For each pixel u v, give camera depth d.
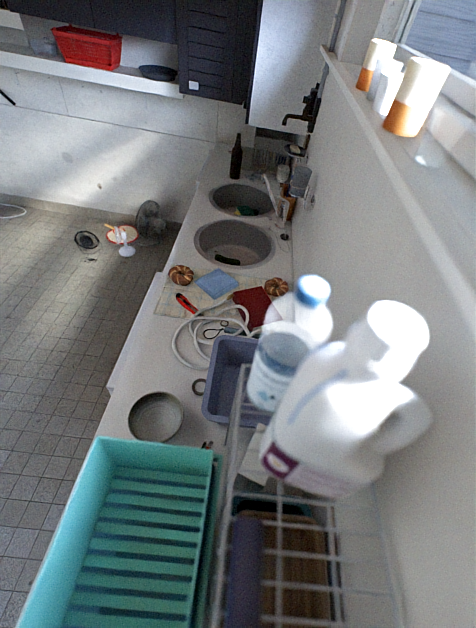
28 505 1.423
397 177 0.453
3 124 2.403
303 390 0.272
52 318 2.132
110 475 0.595
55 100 2.250
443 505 0.322
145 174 2.620
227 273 1.357
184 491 0.610
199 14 1.599
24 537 1.347
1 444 1.573
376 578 0.421
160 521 0.572
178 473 0.662
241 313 1.188
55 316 2.147
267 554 0.552
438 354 0.365
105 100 2.226
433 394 0.363
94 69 1.915
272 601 0.511
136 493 0.754
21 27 1.789
